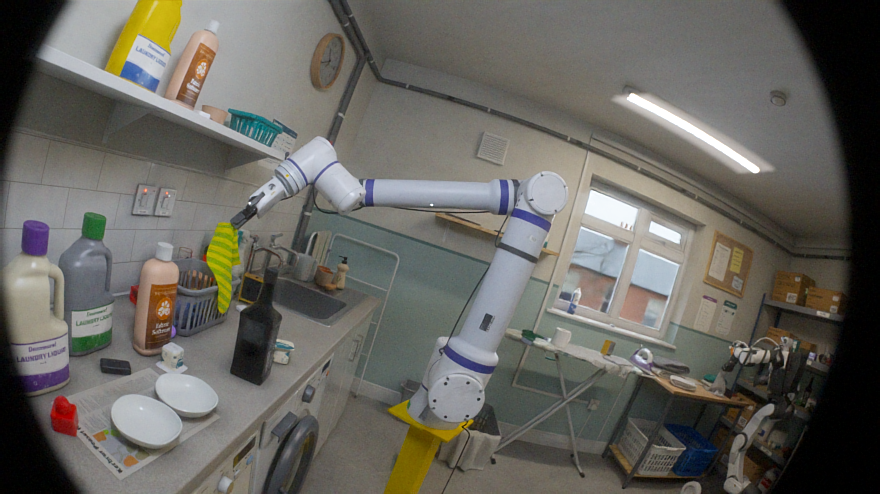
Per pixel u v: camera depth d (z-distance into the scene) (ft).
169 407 1.679
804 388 6.001
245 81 4.042
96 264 1.784
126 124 2.200
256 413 2.238
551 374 8.978
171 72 2.754
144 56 1.867
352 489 5.400
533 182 3.301
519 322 9.022
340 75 6.844
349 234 9.254
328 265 9.294
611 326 9.000
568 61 6.353
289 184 3.361
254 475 2.571
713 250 8.609
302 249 8.099
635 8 3.987
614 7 4.202
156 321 2.231
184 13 2.537
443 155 9.098
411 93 9.130
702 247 8.668
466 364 3.343
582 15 4.753
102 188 2.344
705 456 6.794
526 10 5.230
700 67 4.424
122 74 1.751
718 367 8.625
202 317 3.000
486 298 3.434
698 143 6.931
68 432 1.038
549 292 8.919
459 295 9.105
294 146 6.102
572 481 7.195
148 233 3.153
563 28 5.334
